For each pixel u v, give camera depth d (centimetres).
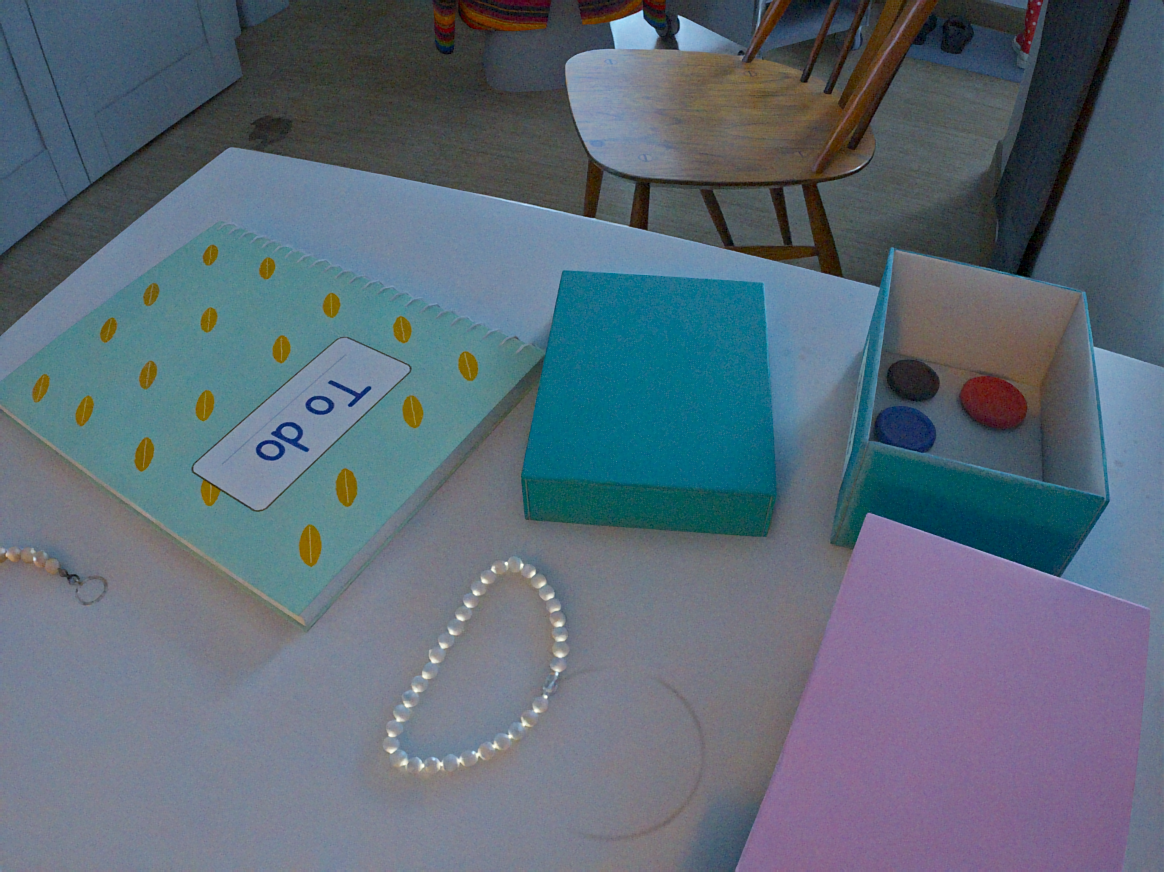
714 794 24.4
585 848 23.4
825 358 36.9
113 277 41.5
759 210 177.6
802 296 39.8
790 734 20.0
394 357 35.5
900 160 192.9
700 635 28.0
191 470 31.4
